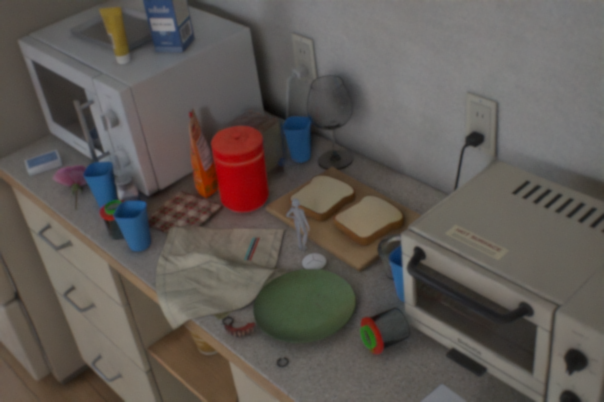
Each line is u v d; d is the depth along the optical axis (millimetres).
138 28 1953
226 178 1721
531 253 1204
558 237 1226
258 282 1564
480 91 1528
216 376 1928
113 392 2593
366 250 1596
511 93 1472
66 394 2613
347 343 1421
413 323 1391
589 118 1368
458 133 1630
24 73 2127
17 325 2414
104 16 1745
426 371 1346
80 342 2491
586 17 1277
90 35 1956
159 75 1748
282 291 1534
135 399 2304
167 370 2123
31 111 2182
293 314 1486
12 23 2053
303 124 1907
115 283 1886
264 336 1461
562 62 1354
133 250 1713
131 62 1802
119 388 2392
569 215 1264
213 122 1909
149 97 1751
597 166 1405
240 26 1888
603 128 1357
